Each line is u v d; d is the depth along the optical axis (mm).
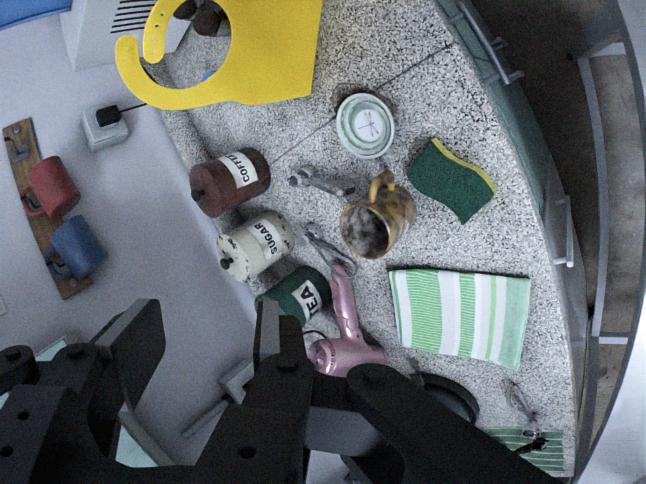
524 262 399
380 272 578
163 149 694
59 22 526
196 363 638
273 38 378
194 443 581
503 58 814
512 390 495
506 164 362
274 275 800
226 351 691
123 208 608
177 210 691
